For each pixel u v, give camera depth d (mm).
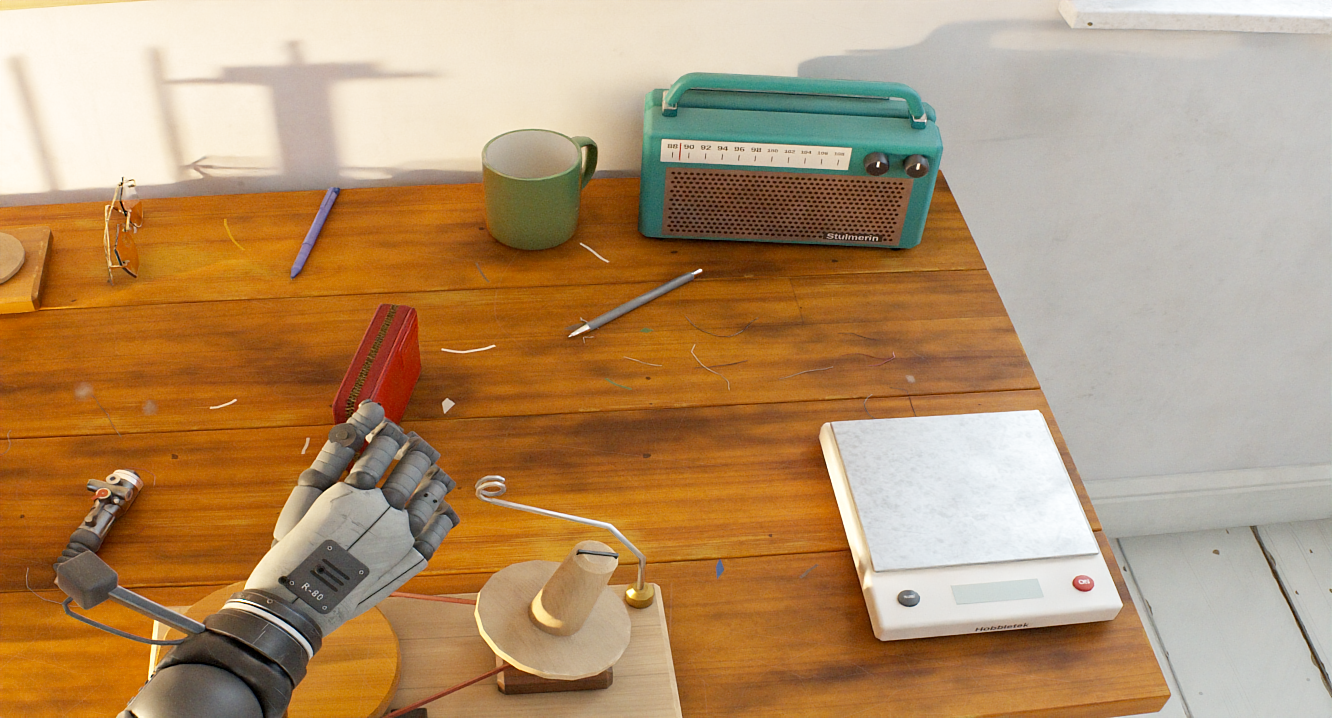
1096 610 990
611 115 1334
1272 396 1799
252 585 821
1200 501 1941
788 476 1100
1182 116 1407
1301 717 1771
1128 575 1938
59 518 1034
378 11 1214
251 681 787
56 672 935
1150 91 1377
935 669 975
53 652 947
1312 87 1392
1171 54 1343
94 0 1153
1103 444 1835
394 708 912
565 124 1336
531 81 1293
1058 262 1557
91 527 1006
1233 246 1567
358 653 921
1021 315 1619
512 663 872
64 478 1063
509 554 1033
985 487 1062
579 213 1286
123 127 1275
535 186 1219
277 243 1276
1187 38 1329
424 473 878
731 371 1182
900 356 1204
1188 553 1971
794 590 1021
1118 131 1415
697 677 963
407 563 855
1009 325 1238
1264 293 1636
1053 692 963
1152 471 1899
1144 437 1834
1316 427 1867
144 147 1296
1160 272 1588
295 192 1331
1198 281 1607
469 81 1284
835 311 1241
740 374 1179
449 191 1341
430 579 1013
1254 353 1724
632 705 923
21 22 1171
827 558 1044
